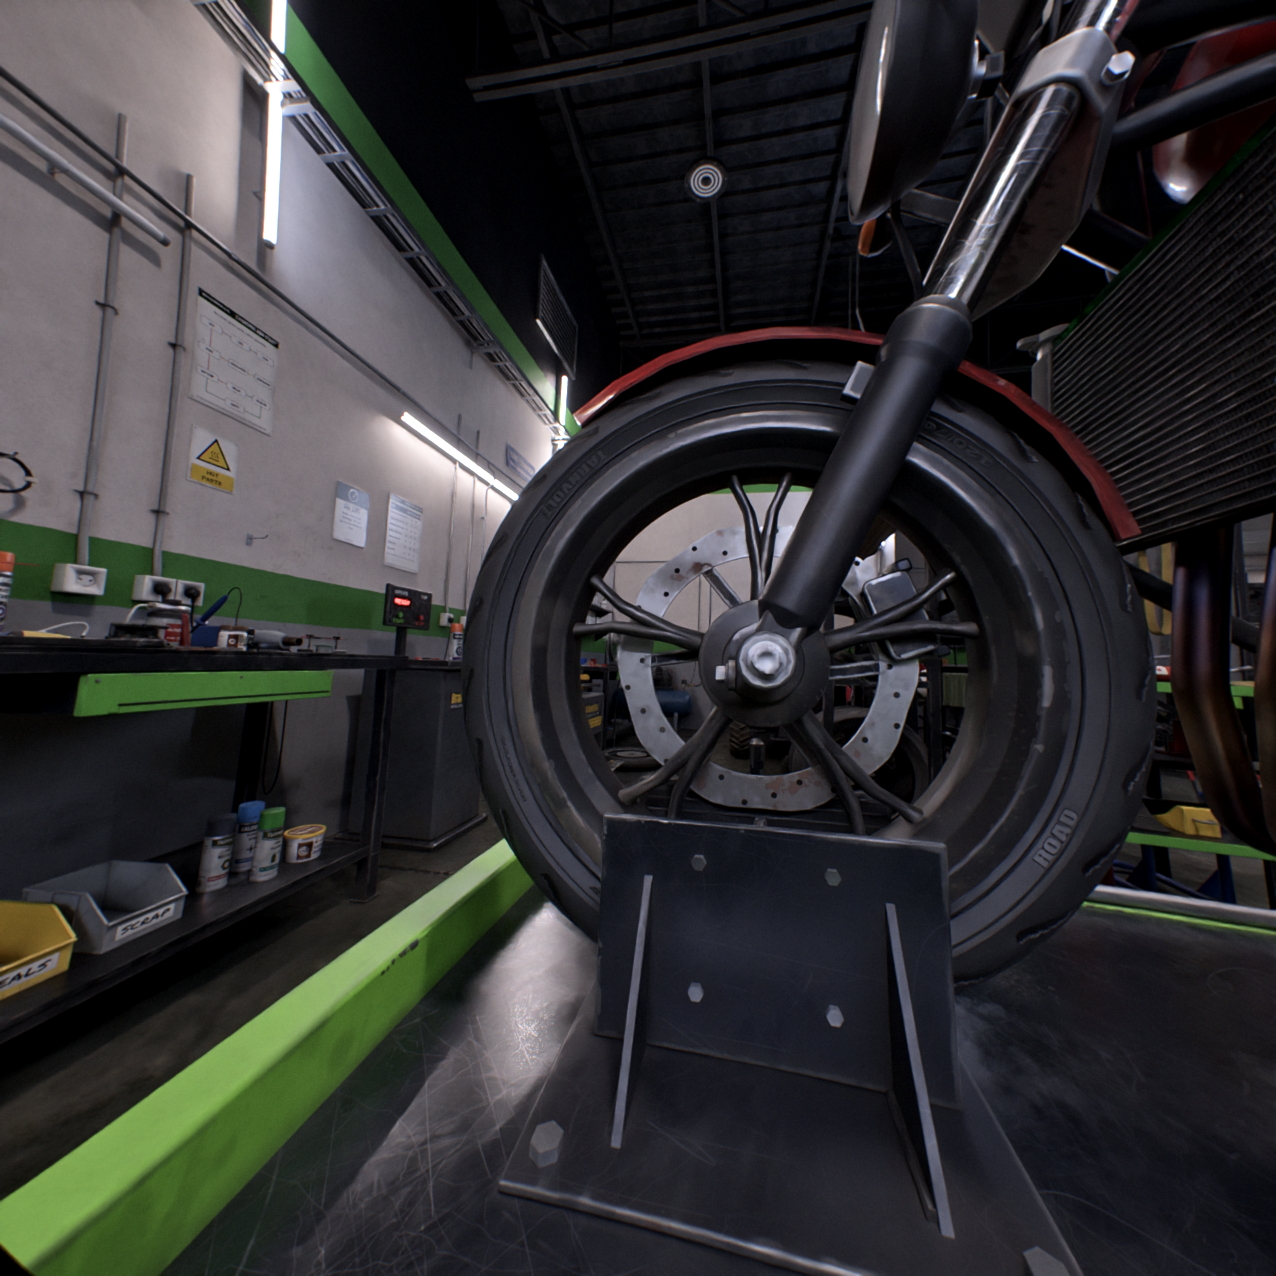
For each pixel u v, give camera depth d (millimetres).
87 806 1615
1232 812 470
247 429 2053
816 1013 371
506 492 4085
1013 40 547
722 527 7302
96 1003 1344
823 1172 306
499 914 579
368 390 2674
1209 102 405
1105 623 382
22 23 1503
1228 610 452
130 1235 250
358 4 2687
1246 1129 369
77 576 1540
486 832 2575
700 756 469
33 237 1513
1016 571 402
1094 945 584
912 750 2267
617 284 6682
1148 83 4534
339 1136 327
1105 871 375
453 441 3432
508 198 4175
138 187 1747
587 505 474
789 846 386
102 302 1644
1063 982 511
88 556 1598
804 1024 372
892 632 451
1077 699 387
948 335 358
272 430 2154
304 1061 333
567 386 5524
